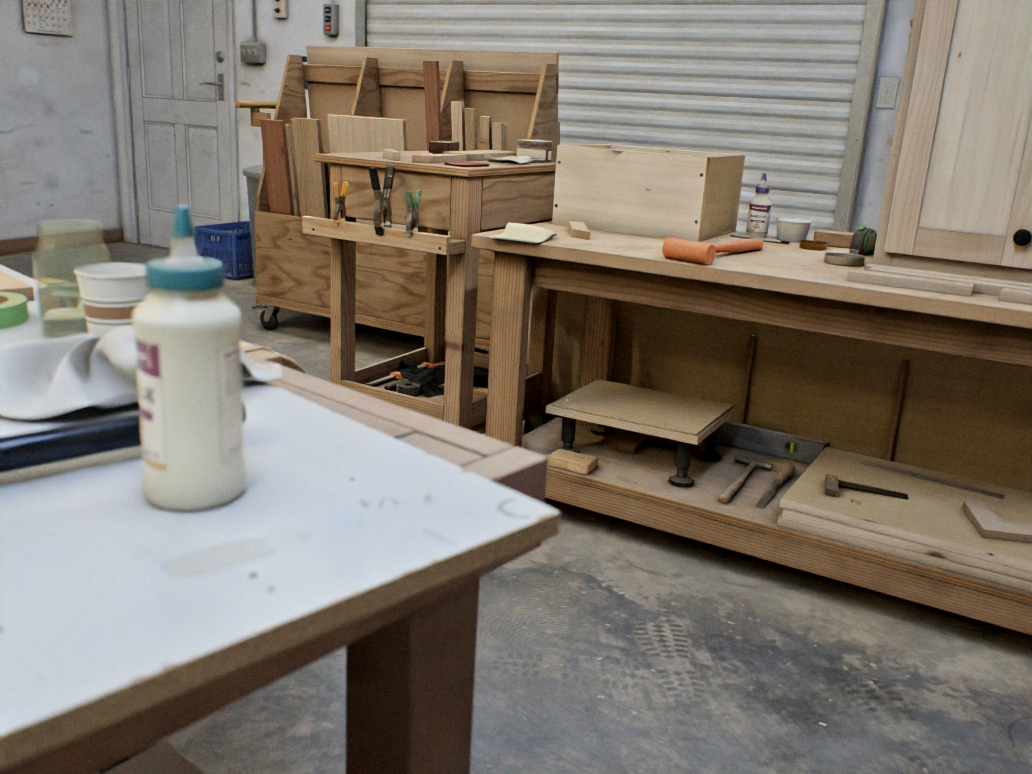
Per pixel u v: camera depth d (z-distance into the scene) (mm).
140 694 469
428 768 878
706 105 3980
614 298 2129
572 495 2307
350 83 3939
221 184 5598
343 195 2387
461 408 2447
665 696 1712
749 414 2673
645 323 2763
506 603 1998
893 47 3620
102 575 562
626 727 1621
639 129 4161
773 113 3850
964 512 2050
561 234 2270
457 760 912
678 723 1639
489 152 2657
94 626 509
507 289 2222
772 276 1858
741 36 3854
